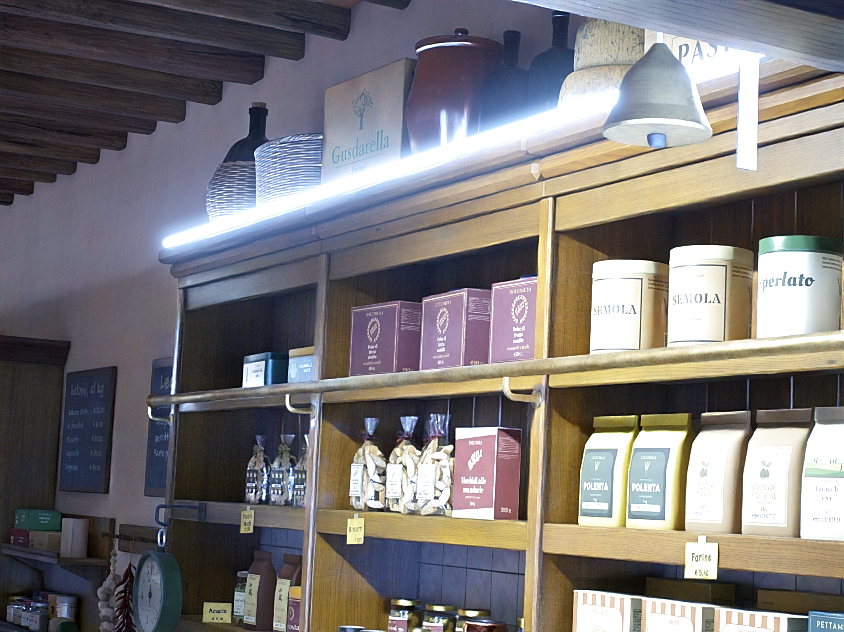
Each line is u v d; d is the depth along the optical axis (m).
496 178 2.984
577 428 2.856
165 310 5.348
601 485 2.756
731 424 2.528
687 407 2.905
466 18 3.769
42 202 6.774
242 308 4.501
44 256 6.670
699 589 2.710
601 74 2.815
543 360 2.698
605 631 2.705
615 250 2.922
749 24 0.622
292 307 4.433
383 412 3.690
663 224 2.977
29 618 5.766
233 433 4.462
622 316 2.738
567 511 2.834
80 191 6.313
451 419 3.630
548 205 2.864
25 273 6.903
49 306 6.538
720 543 2.394
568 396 2.852
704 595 2.696
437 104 3.356
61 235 6.483
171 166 5.428
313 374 3.640
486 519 3.019
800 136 2.323
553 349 2.844
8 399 6.163
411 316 3.467
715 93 2.409
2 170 6.526
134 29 4.348
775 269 2.382
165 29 4.374
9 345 6.131
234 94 4.993
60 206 6.535
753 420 2.747
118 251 5.833
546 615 2.799
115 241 5.874
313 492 3.591
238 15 4.164
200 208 5.155
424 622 3.457
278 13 4.213
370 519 3.364
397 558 3.680
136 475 5.447
